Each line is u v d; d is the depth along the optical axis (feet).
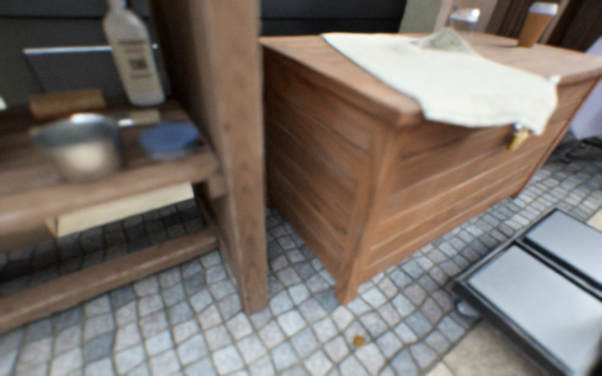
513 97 1.550
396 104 1.302
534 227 2.903
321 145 1.998
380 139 1.468
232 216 1.599
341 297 2.402
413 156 1.678
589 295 2.220
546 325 1.904
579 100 2.974
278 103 2.366
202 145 1.570
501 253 2.576
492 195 3.183
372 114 1.490
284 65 1.992
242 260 1.834
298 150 2.313
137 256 2.246
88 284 2.023
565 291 2.138
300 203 2.586
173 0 1.564
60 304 1.966
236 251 1.821
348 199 1.913
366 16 4.305
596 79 2.889
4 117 1.669
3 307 1.848
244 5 1.010
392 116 1.307
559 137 3.319
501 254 2.398
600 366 1.844
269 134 2.718
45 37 2.571
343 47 2.237
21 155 1.361
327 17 3.961
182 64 1.860
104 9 2.664
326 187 2.111
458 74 1.824
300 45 2.235
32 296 1.922
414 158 1.685
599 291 2.262
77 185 1.219
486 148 2.254
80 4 2.559
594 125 4.427
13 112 1.706
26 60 2.586
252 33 1.079
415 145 1.606
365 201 1.730
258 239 1.803
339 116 1.729
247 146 1.357
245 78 1.163
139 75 1.809
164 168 1.368
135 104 1.938
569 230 2.708
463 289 2.133
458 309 2.442
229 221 1.719
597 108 4.345
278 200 3.040
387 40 2.644
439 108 1.345
